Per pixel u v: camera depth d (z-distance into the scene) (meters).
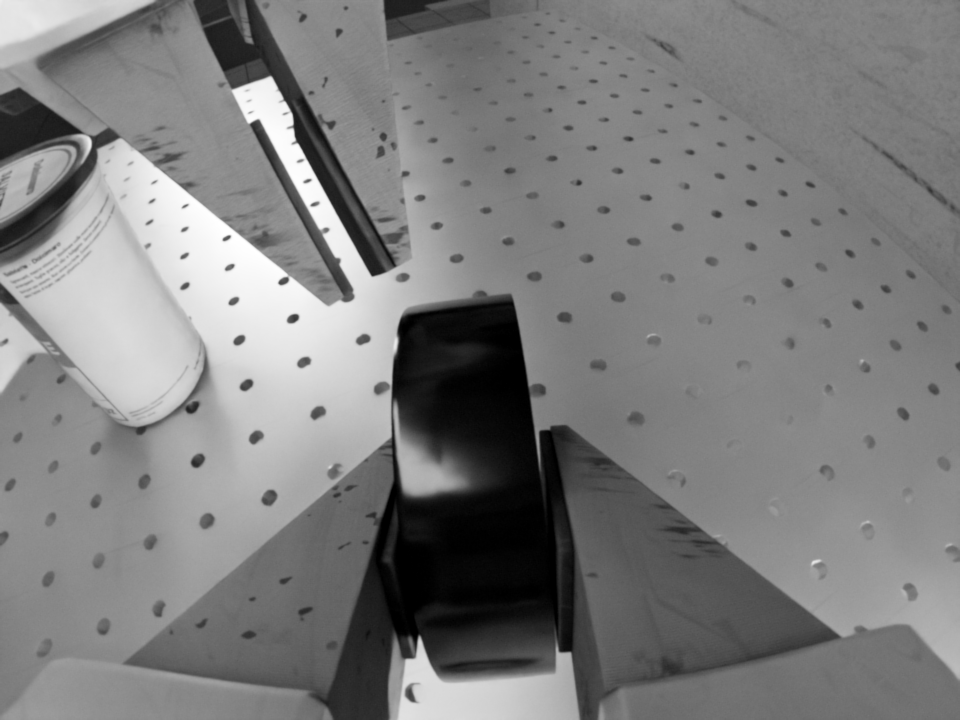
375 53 0.078
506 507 0.068
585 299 0.434
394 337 0.423
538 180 0.537
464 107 0.646
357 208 0.082
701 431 0.355
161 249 0.525
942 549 0.279
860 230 0.473
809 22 0.569
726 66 0.756
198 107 0.070
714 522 0.316
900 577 0.274
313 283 0.080
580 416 0.370
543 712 0.257
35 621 0.289
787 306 0.417
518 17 0.865
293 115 0.082
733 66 0.742
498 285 0.450
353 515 0.072
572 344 0.407
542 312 0.429
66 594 0.301
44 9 0.057
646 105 0.630
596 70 0.701
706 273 0.444
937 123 0.475
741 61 0.720
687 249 0.463
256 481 0.354
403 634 0.070
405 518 0.068
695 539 0.060
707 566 0.056
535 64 0.721
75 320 0.290
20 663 0.273
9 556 0.318
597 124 0.602
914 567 0.276
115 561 0.317
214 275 0.488
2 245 0.229
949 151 0.475
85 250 0.275
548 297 0.438
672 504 0.326
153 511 0.341
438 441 0.071
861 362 0.380
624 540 0.062
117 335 0.319
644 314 0.421
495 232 0.491
